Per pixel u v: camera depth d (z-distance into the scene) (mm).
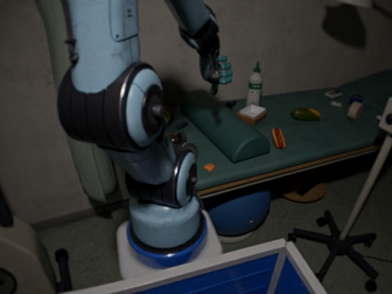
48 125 1199
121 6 275
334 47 1685
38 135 1200
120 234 732
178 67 1330
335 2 1478
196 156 1024
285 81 1676
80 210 1553
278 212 1763
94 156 1068
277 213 1755
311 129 1316
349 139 1269
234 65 1459
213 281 670
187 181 560
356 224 1737
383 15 1686
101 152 1072
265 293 817
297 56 1605
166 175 516
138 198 583
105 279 1313
